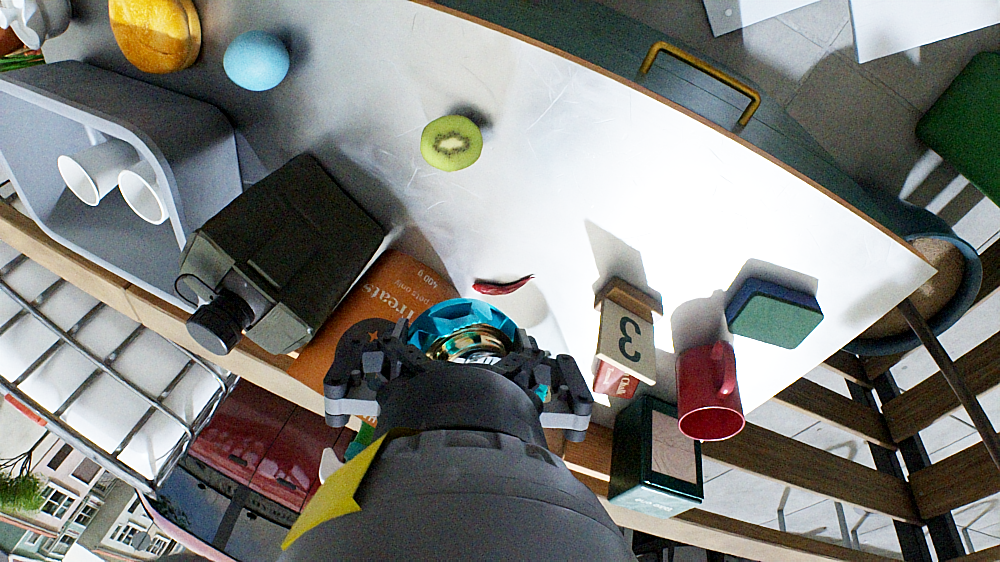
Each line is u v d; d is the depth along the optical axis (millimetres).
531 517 77
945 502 810
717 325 476
